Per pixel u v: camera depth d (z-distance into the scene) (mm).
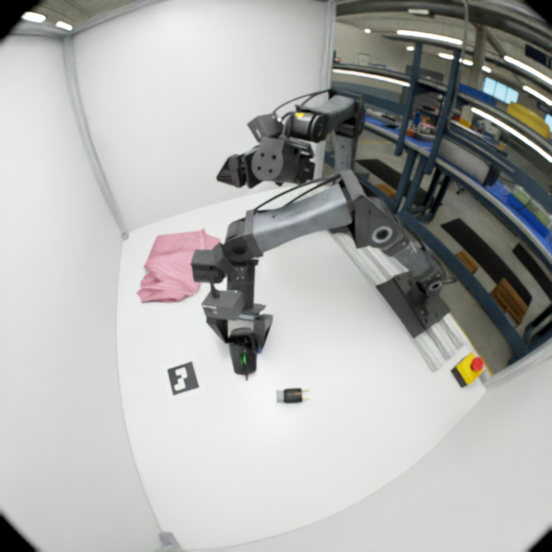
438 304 589
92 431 269
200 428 420
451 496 151
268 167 333
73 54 225
